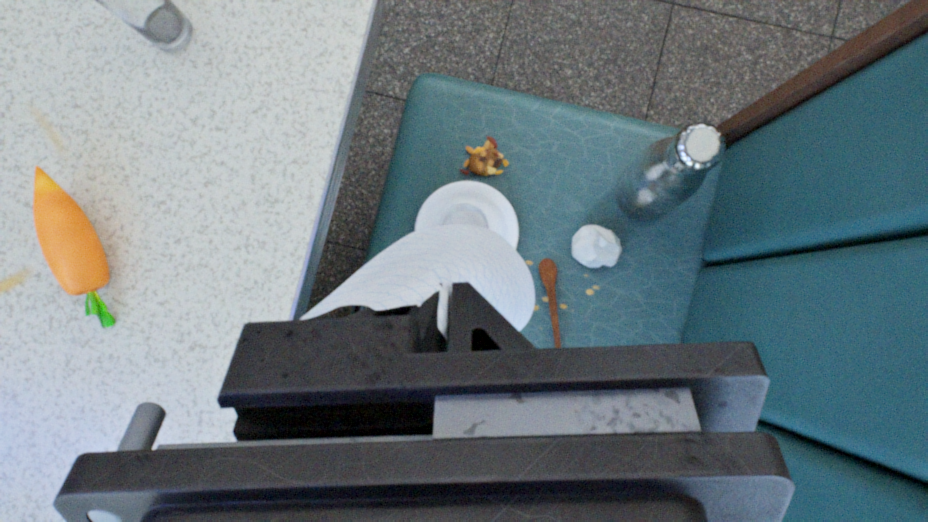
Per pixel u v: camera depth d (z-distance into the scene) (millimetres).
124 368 597
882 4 1351
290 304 595
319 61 611
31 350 601
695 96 1352
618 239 856
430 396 113
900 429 424
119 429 593
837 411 491
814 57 1348
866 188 526
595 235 843
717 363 110
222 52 616
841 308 518
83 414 595
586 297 873
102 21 623
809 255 593
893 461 429
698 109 1349
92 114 616
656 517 96
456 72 1376
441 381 112
